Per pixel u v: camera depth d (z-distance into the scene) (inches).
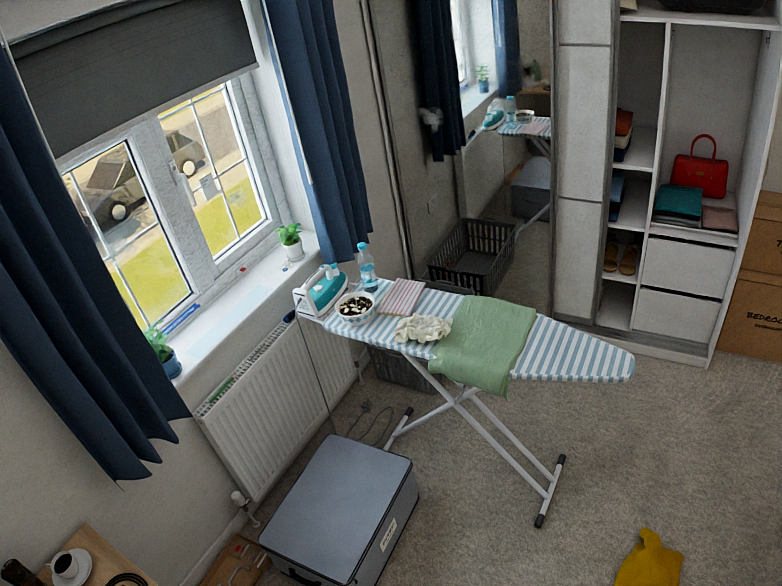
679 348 99.60
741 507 72.78
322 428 102.14
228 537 82.37
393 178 109.06
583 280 103.36
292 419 88.31
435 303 74.49
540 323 67.60
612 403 95.63
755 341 95.24
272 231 92.91
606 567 70.46
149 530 67.30
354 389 109.70
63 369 46.74
